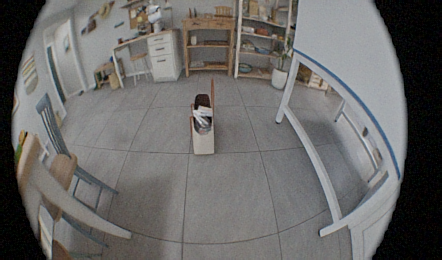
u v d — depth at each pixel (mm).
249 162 924
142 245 500
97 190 681
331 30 338
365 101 223
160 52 1593
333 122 1260
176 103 1472
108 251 395
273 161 918
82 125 1237
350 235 282
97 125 1228
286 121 1252
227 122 1235
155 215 648
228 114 1321
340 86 399
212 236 582
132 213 630
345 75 337
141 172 852
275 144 1036
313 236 459
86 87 2186
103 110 1461
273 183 791
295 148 993
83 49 1617
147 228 582
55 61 1246
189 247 533
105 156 920
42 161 589
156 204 699
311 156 693
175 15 1687
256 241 540
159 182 810
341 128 1169
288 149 990
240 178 838
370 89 176
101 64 2020
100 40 1656
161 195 745
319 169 597
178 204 713
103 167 837
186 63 1868
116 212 608
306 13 487
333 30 322
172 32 1466
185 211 684
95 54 1820
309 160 888
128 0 1224
